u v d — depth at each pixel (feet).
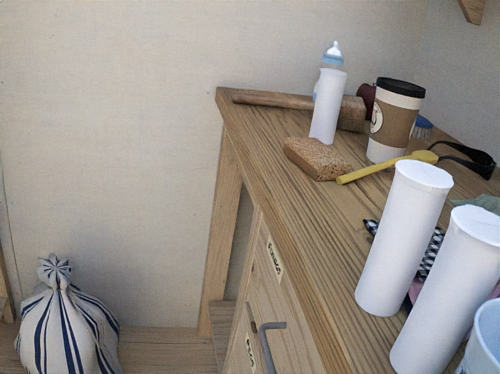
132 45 3.327
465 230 0.719
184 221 4.086
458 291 0.744
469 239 0.713
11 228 3.915
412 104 2.044
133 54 3.360
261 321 2.089
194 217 4.079
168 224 4.081
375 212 1.702
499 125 2.541
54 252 4.086
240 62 3.489
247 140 2.355
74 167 3.720
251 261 2.392
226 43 3.408
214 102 3.614
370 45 3.533
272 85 3.605
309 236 1.478
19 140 3.546
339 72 2.335
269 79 3.579
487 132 2.671
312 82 3.630
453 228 0.761
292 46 3.474
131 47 3.333
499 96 2.538
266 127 2.622
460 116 3.001
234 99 3.038
